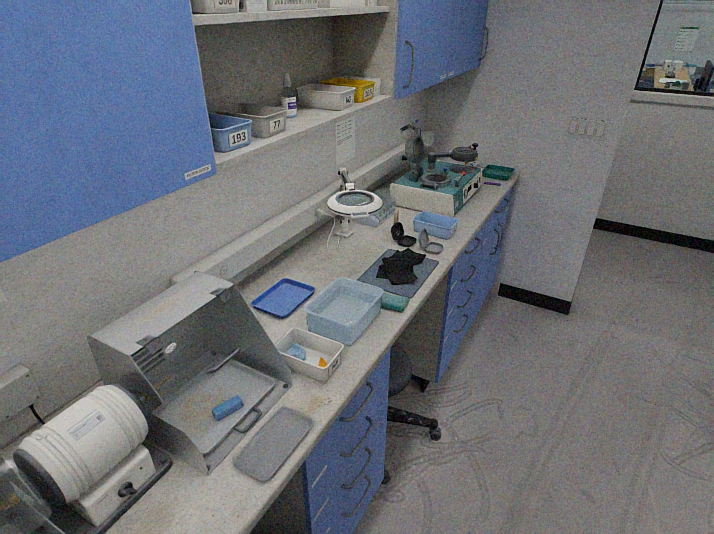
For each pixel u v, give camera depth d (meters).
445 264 1.836
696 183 3.628
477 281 2.605
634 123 3.653
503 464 2.082
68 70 0.724
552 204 2.778
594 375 2.567
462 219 2.200
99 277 1.206
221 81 1.364
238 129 1.150
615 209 4.004
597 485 1.994
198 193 1.429
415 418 2.155
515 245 3.013
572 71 2.420
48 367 1.147
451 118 2.847
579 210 2.716
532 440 2.194
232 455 1.078
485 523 1.850
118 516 0.943
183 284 1.185
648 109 3.567
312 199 1.930
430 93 2.842
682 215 3.774
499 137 2.755
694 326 2.946
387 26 1.667
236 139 1.155
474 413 2.333
